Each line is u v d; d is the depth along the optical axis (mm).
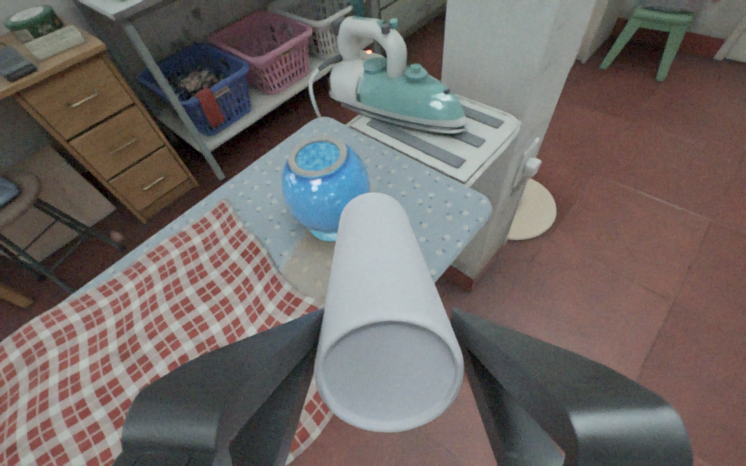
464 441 1060
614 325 1207
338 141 423
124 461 66
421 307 113
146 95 1855
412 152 594
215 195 574
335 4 2163
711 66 1953
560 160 1677
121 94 1392
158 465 65
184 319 446
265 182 578
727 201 1440
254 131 2089
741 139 1622
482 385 110
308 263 475
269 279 466
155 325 446
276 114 2165
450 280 1372
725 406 1036
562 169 1641
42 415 396
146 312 459
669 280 1276
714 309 1199
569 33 632
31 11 1327
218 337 427
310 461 1076
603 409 64
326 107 2147
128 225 1755
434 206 508
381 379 118
